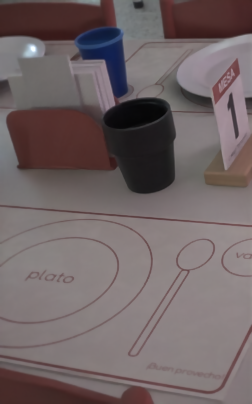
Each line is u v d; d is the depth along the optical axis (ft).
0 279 3.074
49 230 3.301
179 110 4.002
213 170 3.362
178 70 4.227
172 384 2.456
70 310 2.844
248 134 3.528
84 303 2.863
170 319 2.711
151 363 2.549
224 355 2.522
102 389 2.500
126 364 2.565
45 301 2.912
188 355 2.551
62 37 5.258
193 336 2.621
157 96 4.182
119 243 3.136
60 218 3.363
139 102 3.454
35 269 3.089
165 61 4.547
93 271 3.013
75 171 3.689
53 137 3.648
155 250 3.056
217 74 4.223
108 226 3.249
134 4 11.468
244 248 2.968
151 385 2.468
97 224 3.275
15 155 3.930
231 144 3.368
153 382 2.477
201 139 3.730
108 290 2.902
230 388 2.410
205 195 3.327
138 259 3.027
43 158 3.732
